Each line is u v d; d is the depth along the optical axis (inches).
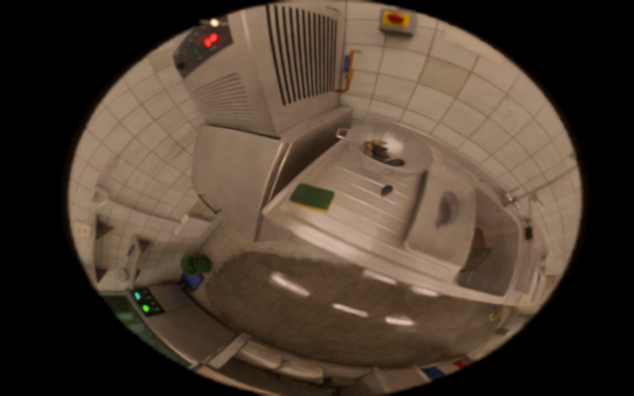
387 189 13.22
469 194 12.91
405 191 14.13
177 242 28.77
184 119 14.77
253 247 42.58
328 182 14.59
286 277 37.90
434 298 30.31
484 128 8.58
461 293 7.37
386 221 12.52
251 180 15.70
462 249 9.61
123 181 8.25
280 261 40.62
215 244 42.06
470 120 9.31
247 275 37.29
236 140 14.70
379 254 11.02
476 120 8.57
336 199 13.64
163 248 23.08
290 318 29.41
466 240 9.85
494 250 14.71
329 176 14.97
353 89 15.11
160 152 14.63
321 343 22.50
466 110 8.41
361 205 13.34
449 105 9.57
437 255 10.32
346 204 13.39
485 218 17.65
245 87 7.26
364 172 15.29
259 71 5.35
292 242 43.95
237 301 31.21
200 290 30.86
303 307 32.25
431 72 6.14
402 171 10.60
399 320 27.07
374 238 11.66
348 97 17.24
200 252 39.71
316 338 24.17
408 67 7.10
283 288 35.80
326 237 11.63
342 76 13.01
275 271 38.79
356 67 10.37
